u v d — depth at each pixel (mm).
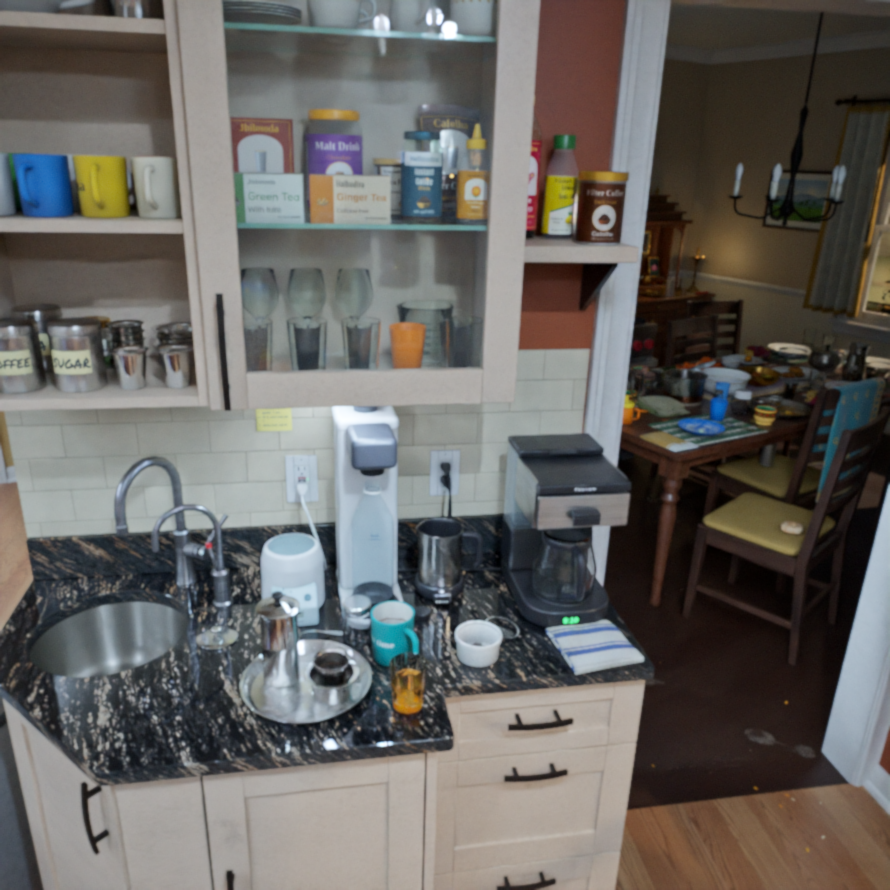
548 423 1806
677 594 3477
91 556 1721
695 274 6548
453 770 1520
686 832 2240
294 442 1719
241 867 1342
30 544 1688
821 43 5557
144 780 1214
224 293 1269
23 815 1832
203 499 1731
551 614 1571
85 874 1467
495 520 1860
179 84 1178
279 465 1732
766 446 3661
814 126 5753
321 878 1393
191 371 1500
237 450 1703
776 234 6160
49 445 1631
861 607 2354
